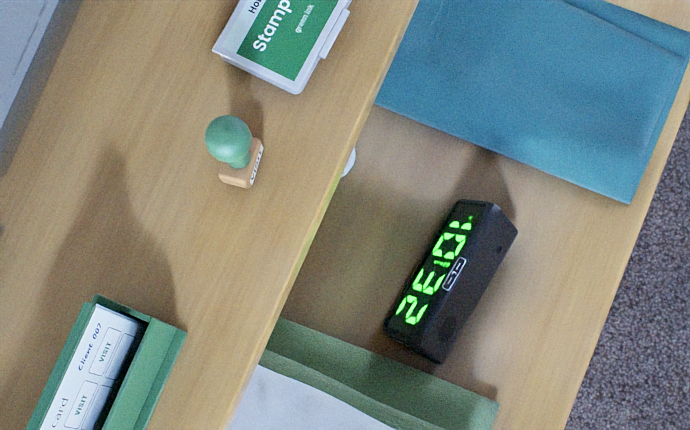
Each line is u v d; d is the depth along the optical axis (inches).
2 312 19.72
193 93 20.49
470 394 37.72
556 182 39.89
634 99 40.09
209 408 19.15
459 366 38.55
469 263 36.74
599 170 38.67
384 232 39.77
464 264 36.61
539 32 40.57
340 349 38.13
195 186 20.08
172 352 19.29
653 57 40.58
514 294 39.03
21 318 19.68
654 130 40.11
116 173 20.21
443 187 40.05
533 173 40.01
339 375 37.94
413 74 39.64
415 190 40.07
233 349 19.37
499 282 39.16
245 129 18.04
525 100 39.42
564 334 38.63
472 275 37.17
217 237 19.84
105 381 18.36
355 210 40.01
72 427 17.82
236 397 19.22
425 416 37.58
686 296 59.40
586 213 39.58
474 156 40.26
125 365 18.83
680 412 58.03
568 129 38.91
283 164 20.10
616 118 39.82
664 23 41.04
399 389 37.77
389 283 39.34
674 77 40.47
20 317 19.68
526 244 39.42
